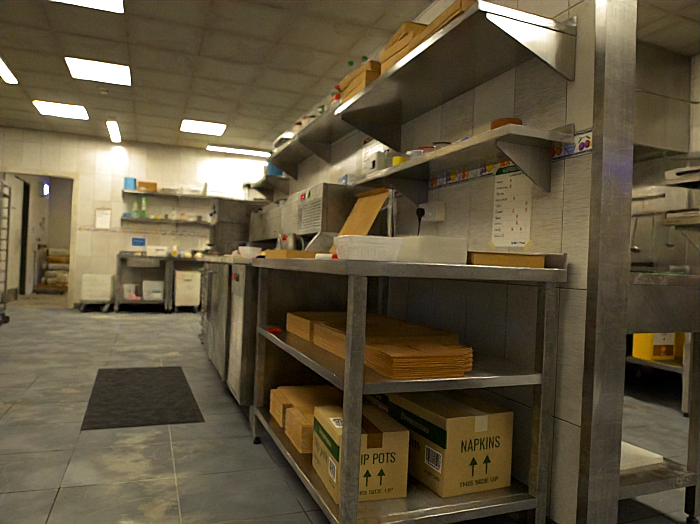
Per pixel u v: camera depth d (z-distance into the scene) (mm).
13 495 1797
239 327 2642
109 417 2719
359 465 1345
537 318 1591
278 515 1757
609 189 1502
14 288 8560
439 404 1696
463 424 1560
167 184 8552
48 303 8629
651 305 1670
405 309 2600
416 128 2568
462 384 1455
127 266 8342
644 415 3198
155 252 8137
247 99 5980
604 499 1509
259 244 4589
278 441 1988
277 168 4831
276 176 4771
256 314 2557
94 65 5059
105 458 2175
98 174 8171
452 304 2202
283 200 3482
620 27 1514
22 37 4440
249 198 9049
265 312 2442
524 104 1822
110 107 6503
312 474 1674
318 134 3504
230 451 2327
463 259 1491
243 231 4805
